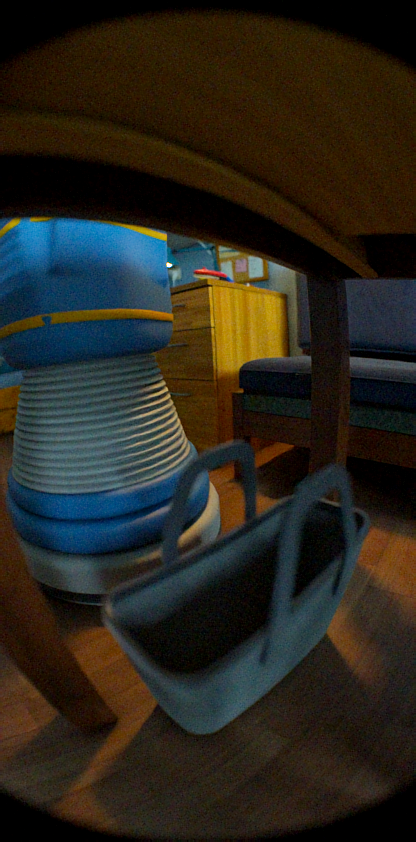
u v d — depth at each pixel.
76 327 0.516
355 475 1.115
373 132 0.104
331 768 0.168
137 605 0.314
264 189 0.223
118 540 0.551
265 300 1.373
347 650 0.396
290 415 0.971
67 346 0.517
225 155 0.171
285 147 0.152
